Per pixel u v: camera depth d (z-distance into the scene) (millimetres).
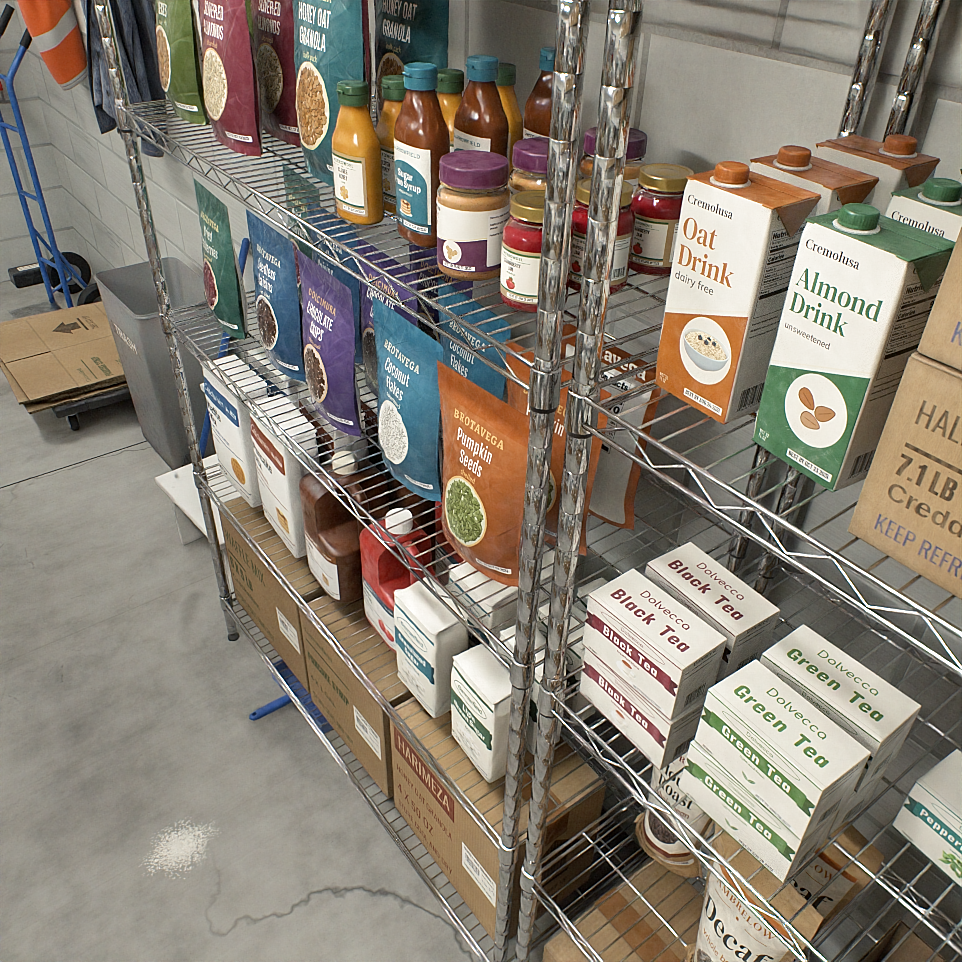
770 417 709
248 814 1968
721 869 1031
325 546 1643
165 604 2494
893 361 620
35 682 2253
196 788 2017
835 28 960
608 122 650
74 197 4058
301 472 1702
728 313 708
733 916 1023
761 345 724
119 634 2396
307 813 1974
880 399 639
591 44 1248
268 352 1628
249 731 2150
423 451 1274
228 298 1686
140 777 2036
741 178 675
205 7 1302
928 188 662
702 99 1129
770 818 828
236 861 1877
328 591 1713
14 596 2502
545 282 773
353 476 1623
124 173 3288
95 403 3132
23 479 2952
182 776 2042
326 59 1140
